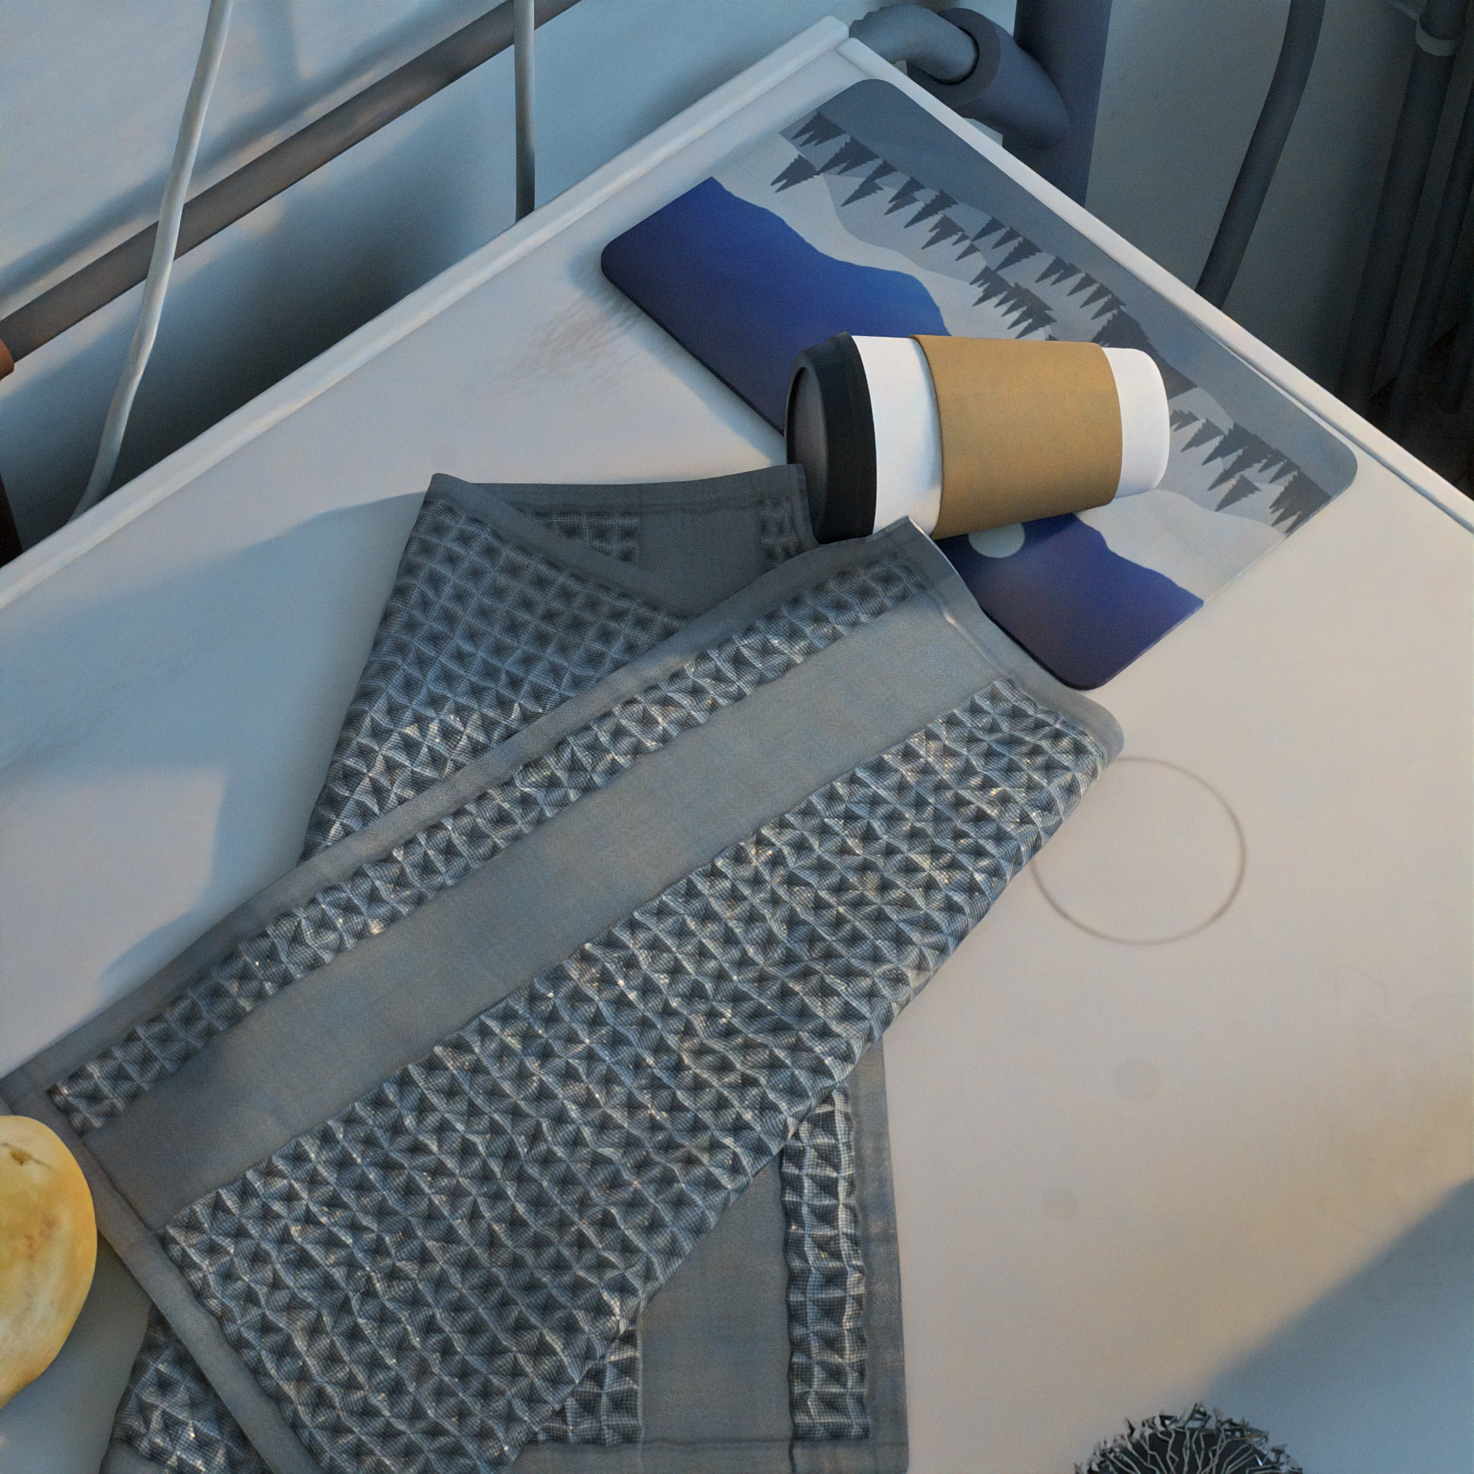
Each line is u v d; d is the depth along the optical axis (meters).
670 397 1.009
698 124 1.084
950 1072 0.849
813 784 0.903
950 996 0.865
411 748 0.911
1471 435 2.056
